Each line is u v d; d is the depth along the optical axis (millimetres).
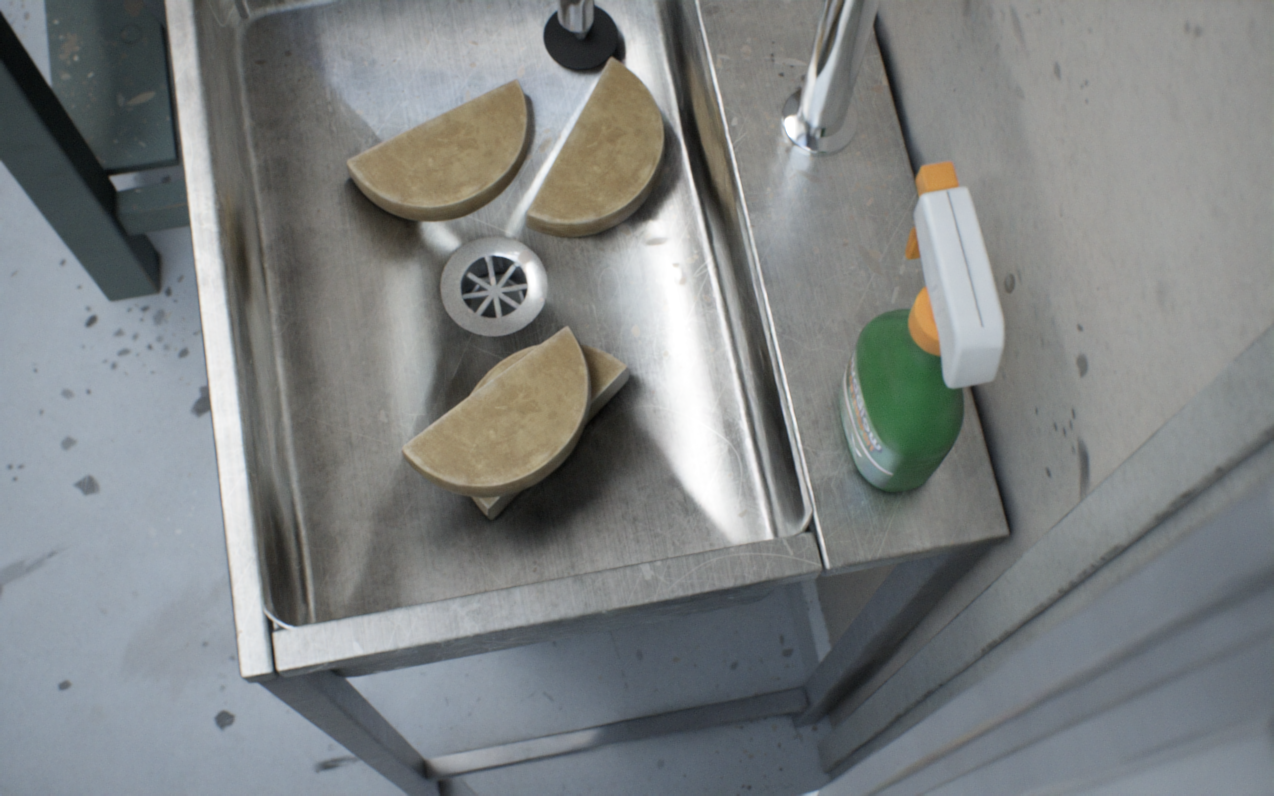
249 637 892
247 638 892
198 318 1860
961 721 549
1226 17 581
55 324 1855
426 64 1201
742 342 1096
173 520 1783
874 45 1017
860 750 1493
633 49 1207
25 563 1765
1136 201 688
